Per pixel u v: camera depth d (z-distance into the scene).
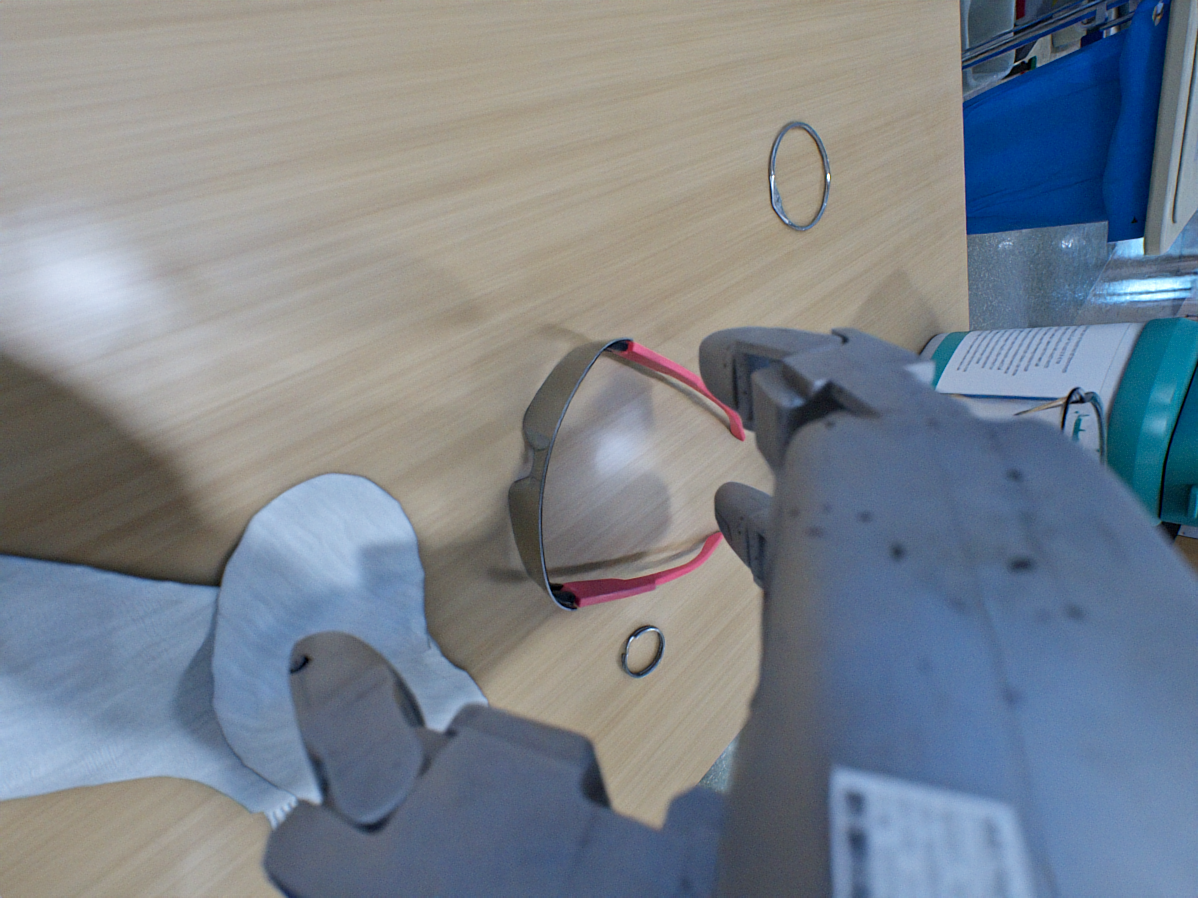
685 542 0.276
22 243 0.118
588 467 0.228
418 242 0.170
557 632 0.232
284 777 0.157
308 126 0.147
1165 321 0.311
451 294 0.179
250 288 0.145
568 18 0.189
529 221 0.193
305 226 0.150
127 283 0.130
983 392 0.352
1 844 0.132
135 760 0.143
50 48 0.116
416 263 0.171
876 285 0.355
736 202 0.258
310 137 0.148
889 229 0.353
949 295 0.430
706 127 0.238
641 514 0.252
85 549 0.133
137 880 0.151
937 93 0.363
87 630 0.131
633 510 0.249
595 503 0.234
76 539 0.131
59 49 0.117
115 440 0.133
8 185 0.116
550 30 0.186
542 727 0.067
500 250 0.187
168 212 0.132
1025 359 0.347
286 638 0.155
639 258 0.227
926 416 0.065
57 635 0.129
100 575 0.133
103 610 0.132
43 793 0.130
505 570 0.210
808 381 0.087
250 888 0.170
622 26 0.203
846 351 0.098
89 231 0.124
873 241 0.343
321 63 0.147
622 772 0.275
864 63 0.305
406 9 0.157
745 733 0.050
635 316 0.230
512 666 0.220
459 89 0.170
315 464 0.162
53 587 0.129
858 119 0.310
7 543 0.124
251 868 0.170
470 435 0.192
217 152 0.136
